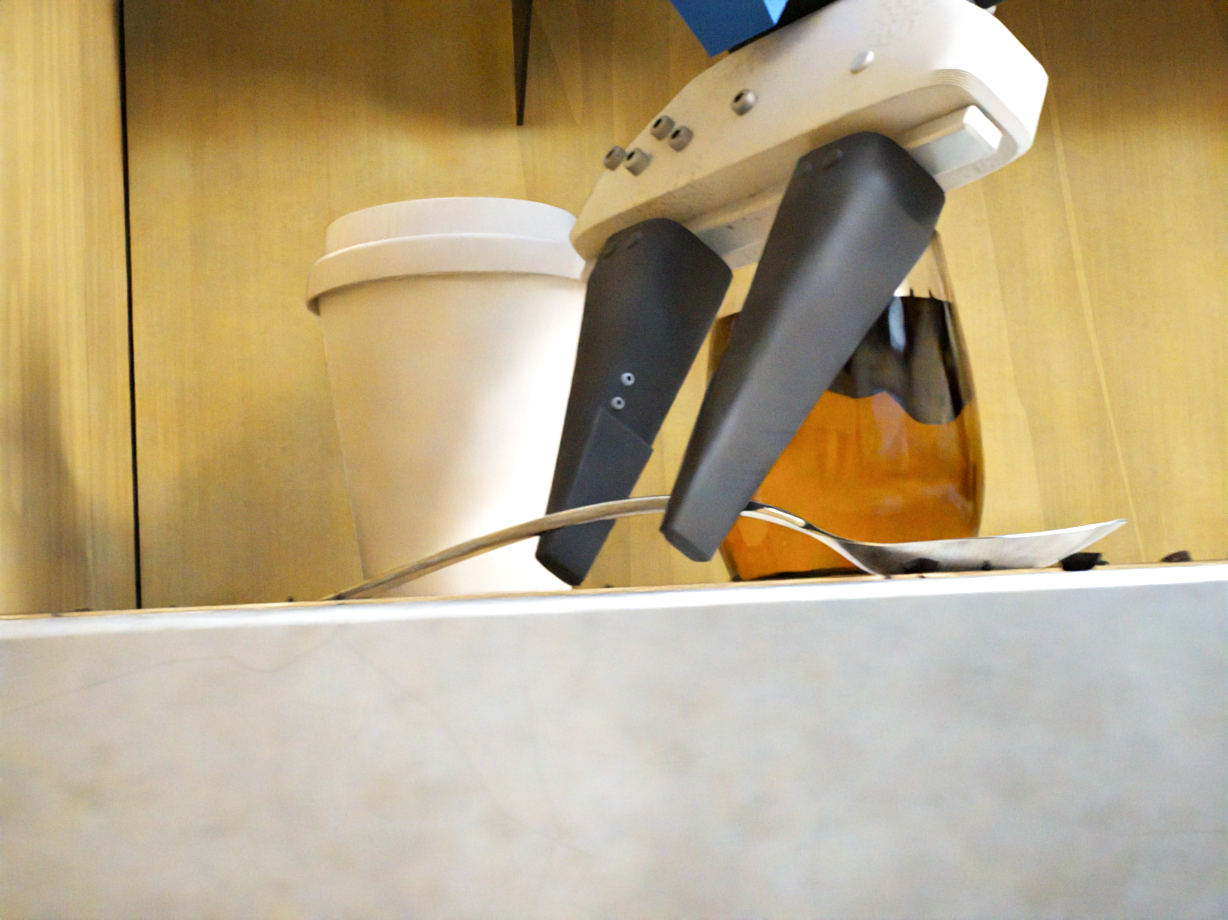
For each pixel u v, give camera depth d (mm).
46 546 544
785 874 197
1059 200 999
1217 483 997
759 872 197
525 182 954
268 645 191
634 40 971
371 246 558
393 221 561
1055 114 1003
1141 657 206
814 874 198
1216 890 204
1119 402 993
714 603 199
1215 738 206
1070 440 987
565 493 414
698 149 443
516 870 193
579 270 572
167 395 916
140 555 906
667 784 196
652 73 970
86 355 692
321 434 926
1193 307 1005
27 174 531
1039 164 999
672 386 436
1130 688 205
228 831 189
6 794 186
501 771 193
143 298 919
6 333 475
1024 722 203
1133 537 987
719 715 198
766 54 446
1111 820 203
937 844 200
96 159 767
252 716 190
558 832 194
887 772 200
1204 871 204
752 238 439
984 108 383
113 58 883
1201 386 1001
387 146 945
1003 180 995
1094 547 983
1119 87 1011
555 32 964
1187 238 1008
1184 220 1009
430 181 947
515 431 560
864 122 400
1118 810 203
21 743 186
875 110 396
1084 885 202
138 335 916
